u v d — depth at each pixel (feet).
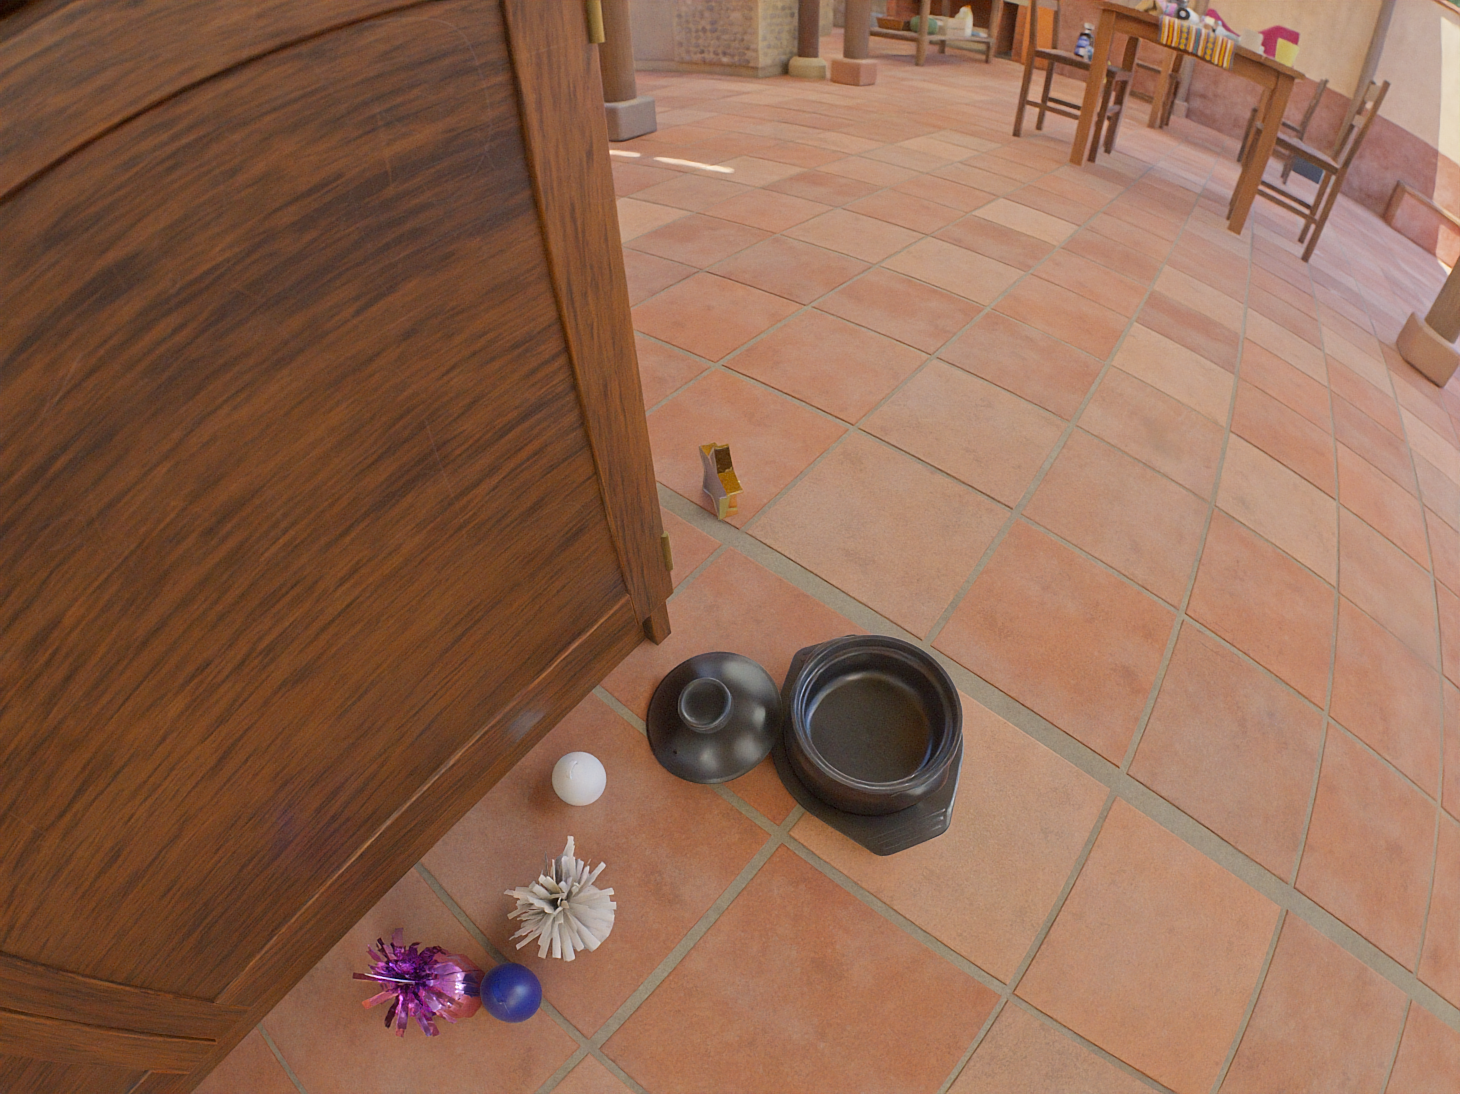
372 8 0.507
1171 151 8.620
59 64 0.254
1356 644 2.271
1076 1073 1.449
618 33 5.596
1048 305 3.975
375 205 0.723
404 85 0.632
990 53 13.765
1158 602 2.465
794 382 3.338
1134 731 2.117
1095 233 5.001
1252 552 2.620
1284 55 3.729
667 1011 1.654
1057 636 2.375
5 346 0.388
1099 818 1.943
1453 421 3.652
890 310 3.828
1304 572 2.542
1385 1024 1.269
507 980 1.559
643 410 1.482
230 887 1.098
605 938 1.760
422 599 1.247
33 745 0.601
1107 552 2.625
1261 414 3.332
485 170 0.826
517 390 1.163
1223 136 12.044
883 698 2.182
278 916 1.274
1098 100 5.820
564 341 1.186
